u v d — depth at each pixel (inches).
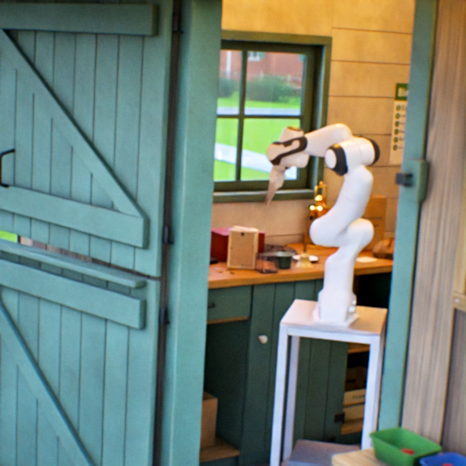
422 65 92.32
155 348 133.02
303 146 158.39
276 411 158.35
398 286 96.54
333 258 159.05
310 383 185.72
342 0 200.65
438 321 92.60
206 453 178.89
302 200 204.10
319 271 180.90
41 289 145.09
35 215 147.25
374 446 89.71
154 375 133.69
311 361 184.90
